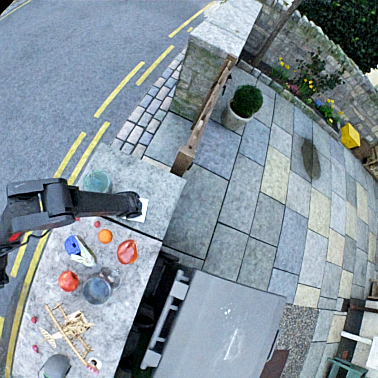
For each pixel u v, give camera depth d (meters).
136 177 0.694
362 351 1.608
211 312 0.573
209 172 1.897
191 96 1.642
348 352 1.787
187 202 1.740
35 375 0.365
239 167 2.044
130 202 0.525
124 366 1.060
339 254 2.354
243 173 2.042
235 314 0.601
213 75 1.345
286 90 2.677
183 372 0.485
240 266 1.770
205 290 0.595
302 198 2.294
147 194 0.694
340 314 2.121
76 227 0.577
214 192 1.861
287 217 2.121
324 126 2.964
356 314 2.022
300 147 2.553
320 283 2.089
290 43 2.247
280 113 2.591
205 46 1.116
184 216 1.697
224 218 1.828
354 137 2.938
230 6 1.423
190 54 1.219
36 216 0.232
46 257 0.512
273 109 2.564
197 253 1.654
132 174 0.691
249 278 1.765
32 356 0.388
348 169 3.012
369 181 3.340
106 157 0.671
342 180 2.817
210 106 0.984
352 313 2.093
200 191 1.812
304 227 2.188
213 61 1.224
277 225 2.037
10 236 0.249
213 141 2.011
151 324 1.229
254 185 2.057
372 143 3.164
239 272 1.751
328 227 2.375
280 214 2.090
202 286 0.602
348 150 3.220
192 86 1.517
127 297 0.580
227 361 0.544
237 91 1.678
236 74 2.488
